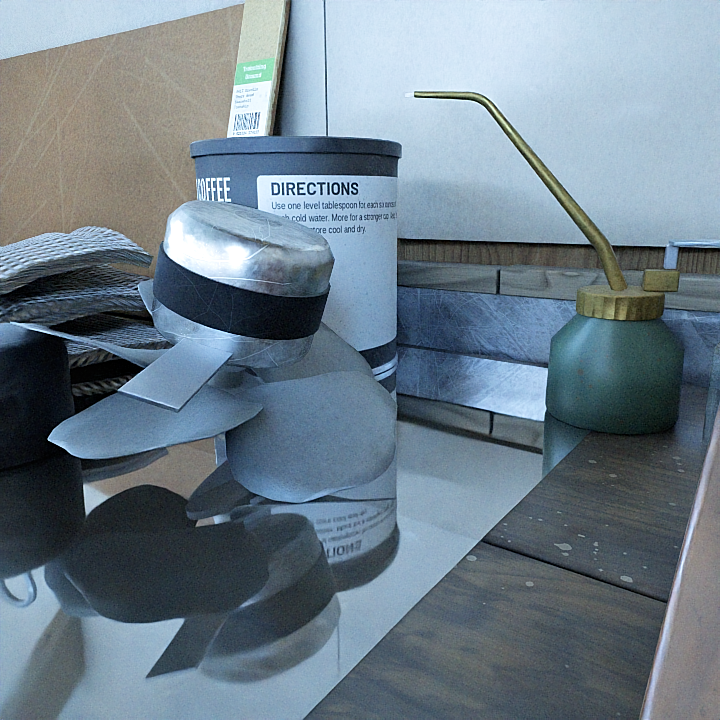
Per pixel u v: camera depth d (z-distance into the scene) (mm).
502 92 532
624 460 331
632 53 472
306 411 327
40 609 215
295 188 430
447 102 562
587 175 506
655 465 324
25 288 503
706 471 89
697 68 451
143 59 753
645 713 74
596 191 505
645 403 358
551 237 532
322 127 644
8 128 918
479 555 244
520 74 521
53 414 337
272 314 295
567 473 315
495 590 223
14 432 321
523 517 273
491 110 374
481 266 554
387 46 585
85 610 214
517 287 523
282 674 184
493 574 232
